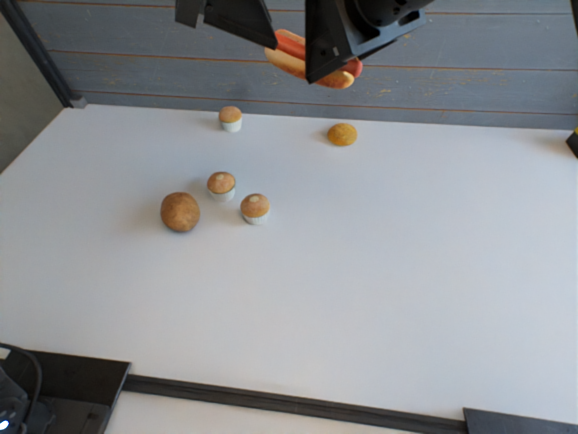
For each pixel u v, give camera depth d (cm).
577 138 74.8
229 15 31.1
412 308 53.0
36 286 56.9
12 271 58.9
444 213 65.4
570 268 57.2
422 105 80.2
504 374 46.8
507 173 72.2
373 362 48.0
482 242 60.9
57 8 72.8
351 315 52.5
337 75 36.6
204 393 44.1
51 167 76.1
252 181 72.1
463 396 45.1
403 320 51.8
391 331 50.8
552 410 44.0
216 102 86.9
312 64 36.1
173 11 70.0
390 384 46.1
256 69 78.0
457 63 71.3
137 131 84.3
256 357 48.7
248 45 73.7
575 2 16.0
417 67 73.0
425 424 41.7
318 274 57.2
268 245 61.3
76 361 46.4
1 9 71.8
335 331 50.9
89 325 52.3
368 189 69.9
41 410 40.1
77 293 55.9
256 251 60.5
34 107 109.2
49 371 45.7
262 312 53.1
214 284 56.4
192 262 59.3
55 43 79.5
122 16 72.3
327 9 28.1
